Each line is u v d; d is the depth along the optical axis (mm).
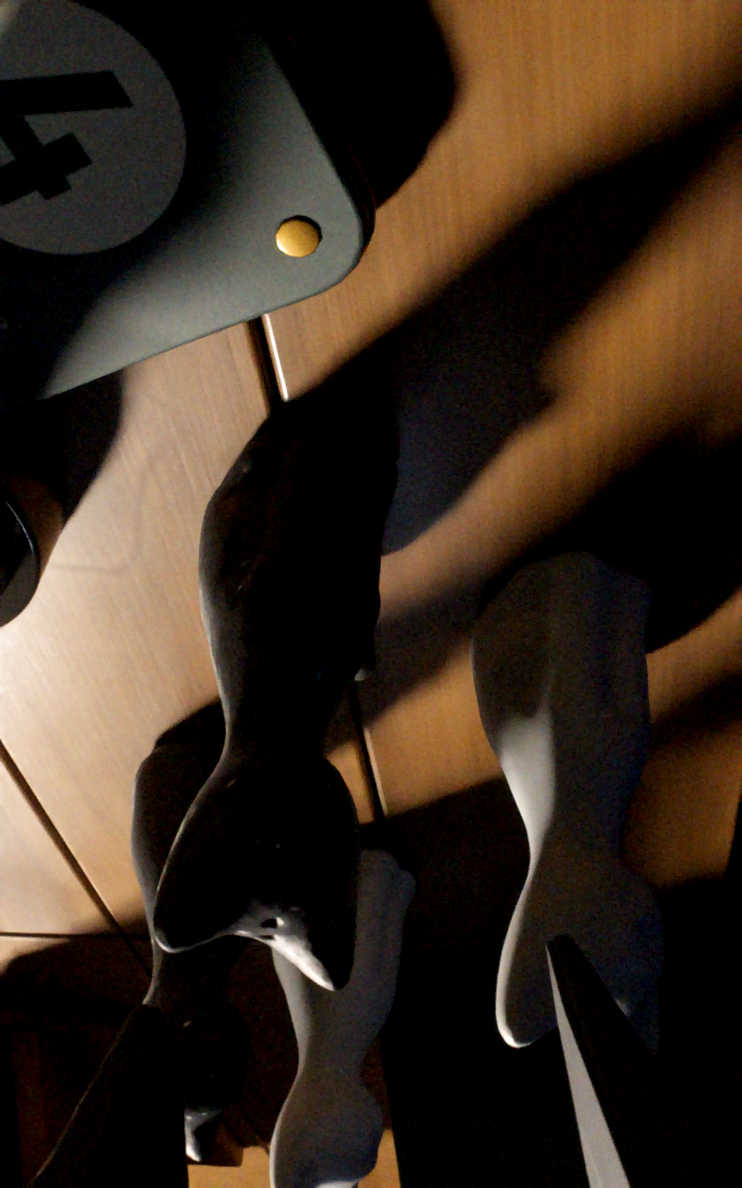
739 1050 438
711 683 316
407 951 449
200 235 209
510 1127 415
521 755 262
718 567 284
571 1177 400
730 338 235
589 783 251
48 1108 490
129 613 313
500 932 431
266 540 242
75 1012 513
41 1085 493
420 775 359
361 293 235
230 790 207
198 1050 291
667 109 200
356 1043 360
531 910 235
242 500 257
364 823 381
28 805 390
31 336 228
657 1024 238
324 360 248
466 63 198
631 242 221
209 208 205
